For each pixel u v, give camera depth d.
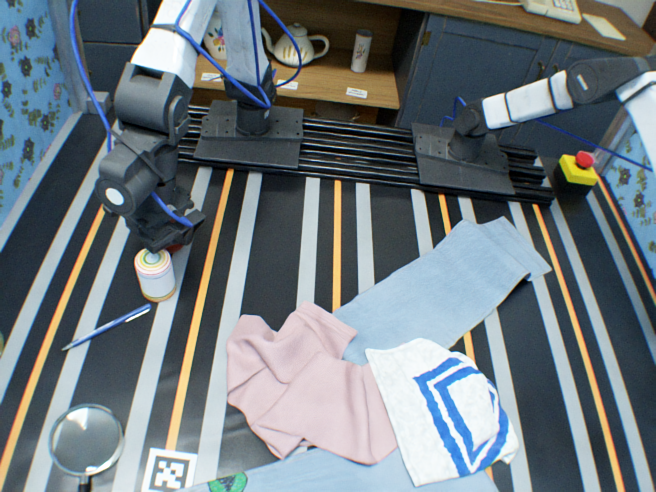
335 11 1.894
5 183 0.771
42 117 0.871
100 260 0.758
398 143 1.045
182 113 0.566
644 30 1.842
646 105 0.578
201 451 0.587
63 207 0.821
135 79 0.539
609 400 0.699
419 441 0.603
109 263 0.757
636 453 0.642
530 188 0.973
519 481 0.604
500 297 0.803
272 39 1.991
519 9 1.541
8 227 0.775
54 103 0.911
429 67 1.618
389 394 0.636
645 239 0.931
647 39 1.608
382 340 0.723
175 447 0.585
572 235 0.938
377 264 0.825
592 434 0.658
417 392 0.646
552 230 0.939
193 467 0.572
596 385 0.715
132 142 0.554
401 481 0.580
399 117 1.801
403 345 0.713
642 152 0.958
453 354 0.712
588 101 0.641
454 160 0.969
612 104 1.691
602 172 1.083
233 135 0.933
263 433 0.587
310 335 0.694
